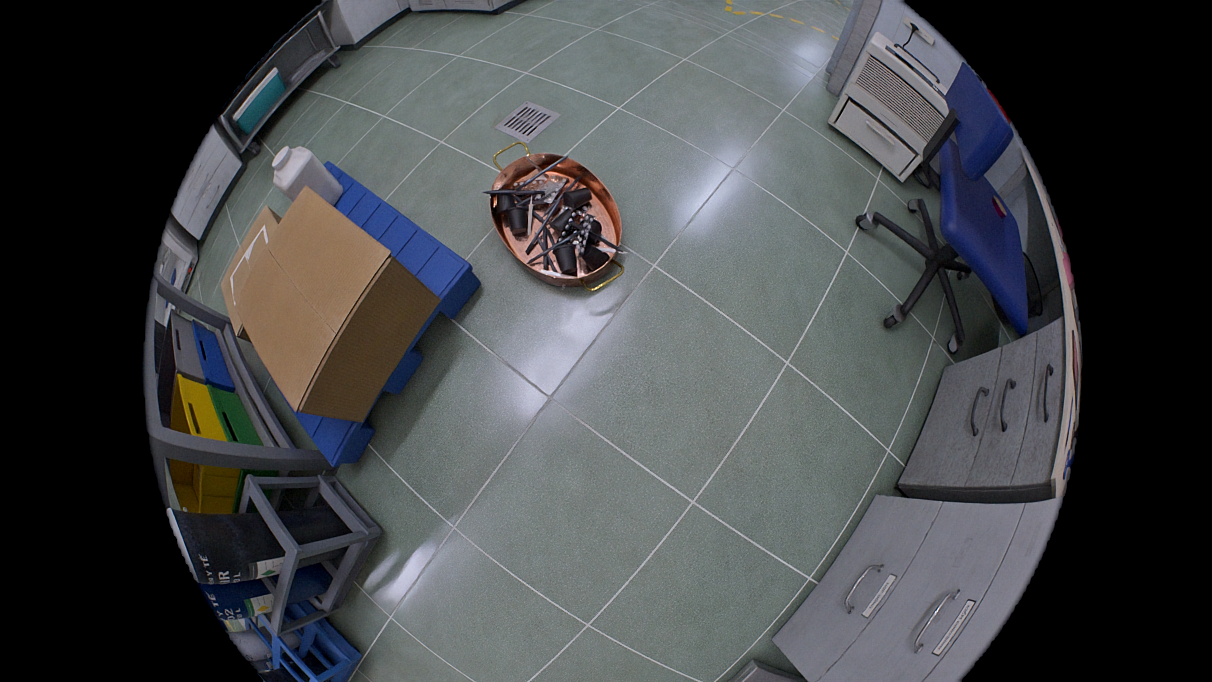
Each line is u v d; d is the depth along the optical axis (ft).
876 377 3.266
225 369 2.536
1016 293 1.809
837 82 3.632
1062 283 0.914
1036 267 2.609
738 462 3.171
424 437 3.223
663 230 3.499
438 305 2.994
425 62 4.073
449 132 3.757
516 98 3.821
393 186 3.652
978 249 1.860
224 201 3.864
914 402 3.219
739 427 3.217
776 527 3.073
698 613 2.958
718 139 3.683
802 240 3.486
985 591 0.946
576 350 3.330
